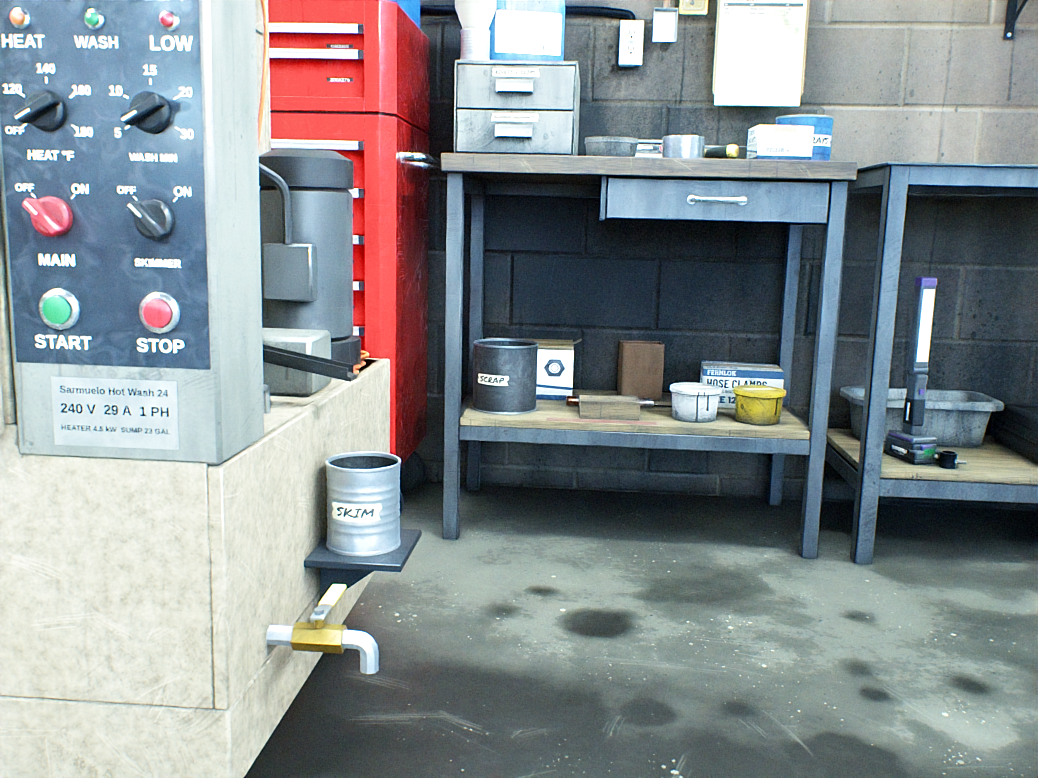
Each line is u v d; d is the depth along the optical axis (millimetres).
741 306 2617
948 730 1466
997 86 2470
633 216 2112
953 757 1390
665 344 2651
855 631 1819
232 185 961
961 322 2577
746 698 1548
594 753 1375
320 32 2098
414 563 2118
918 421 2255
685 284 2619
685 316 2634
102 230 928
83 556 991
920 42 2467
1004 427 2409
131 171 916
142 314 934
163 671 1006
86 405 960
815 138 2180
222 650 997
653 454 2706
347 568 1253
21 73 909
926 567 2179
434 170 2622
